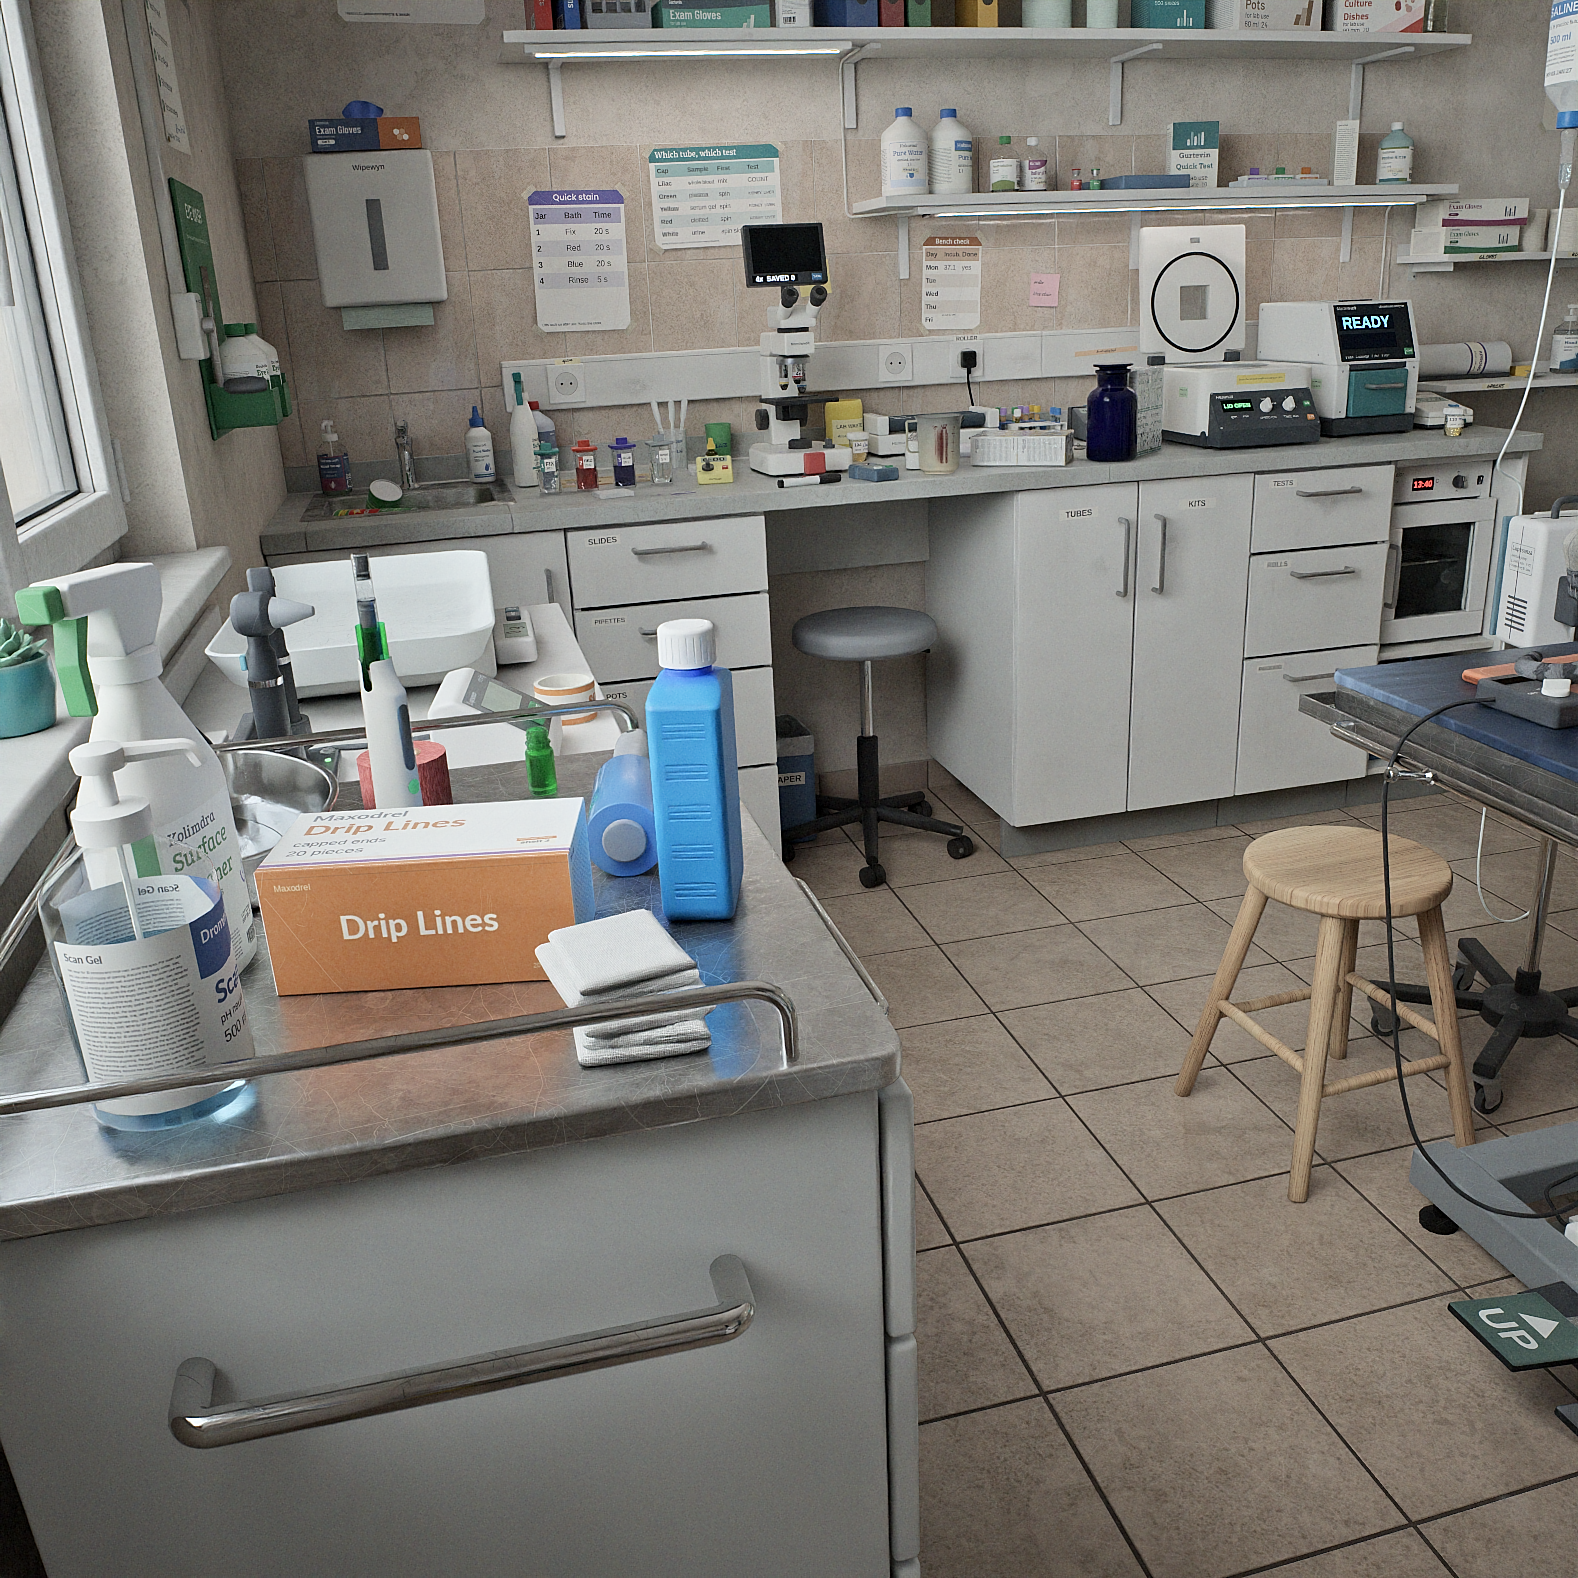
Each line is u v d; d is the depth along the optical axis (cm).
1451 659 187.4
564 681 146.3
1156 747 315.8
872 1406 76.4
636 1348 65.1
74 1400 64.1
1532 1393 162.0
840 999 73.2
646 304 313.5
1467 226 340.6
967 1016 254.9
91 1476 65.6
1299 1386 165.7
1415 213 353.3
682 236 310.3
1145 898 299.1
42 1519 65.7
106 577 68.7
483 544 264.2
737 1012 72.4
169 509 184.2
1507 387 349.2
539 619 190.6
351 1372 67.3
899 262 323.7
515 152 296.5
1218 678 314.0
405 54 285.9
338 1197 64.0
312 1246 64.5
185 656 161.9
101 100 167.0
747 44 280.2
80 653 67.3
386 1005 74.9
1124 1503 150.8
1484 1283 180.7
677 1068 67.4
